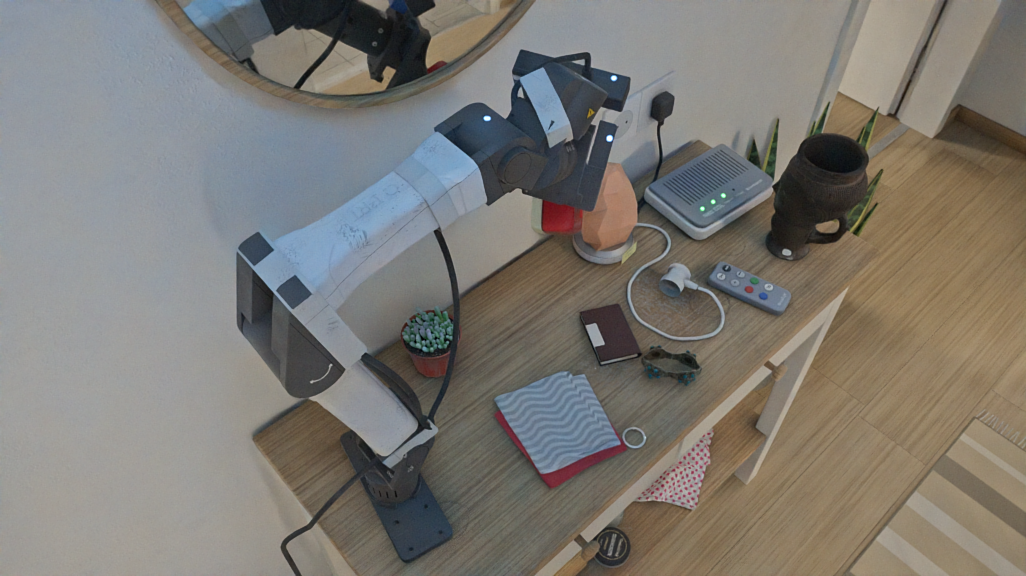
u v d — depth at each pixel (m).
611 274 1.254
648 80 1.256
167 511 1.045
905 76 2.706
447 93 0.954
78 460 0.884
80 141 0.675
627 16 1.117
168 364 0.894
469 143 0.708
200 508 1.091
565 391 1.100
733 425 1.738
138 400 0.894
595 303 1.215
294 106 0.808
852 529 1.822
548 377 1.119
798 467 1.922
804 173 1.140
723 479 1.655
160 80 0.693
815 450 1.953
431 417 0.897
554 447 1.042
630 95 1.241
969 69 2.551
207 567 1.188
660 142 1.350
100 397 0.853
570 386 1.106
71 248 0.727
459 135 0.715
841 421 2.007
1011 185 2.593
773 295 1.209
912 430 1.993
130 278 0.791
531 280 1.243
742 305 1.216
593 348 1.155
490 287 1.233
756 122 1.649
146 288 0.812
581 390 1.106
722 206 1.305
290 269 0.638
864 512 1.849
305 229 0.664
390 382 0.776
